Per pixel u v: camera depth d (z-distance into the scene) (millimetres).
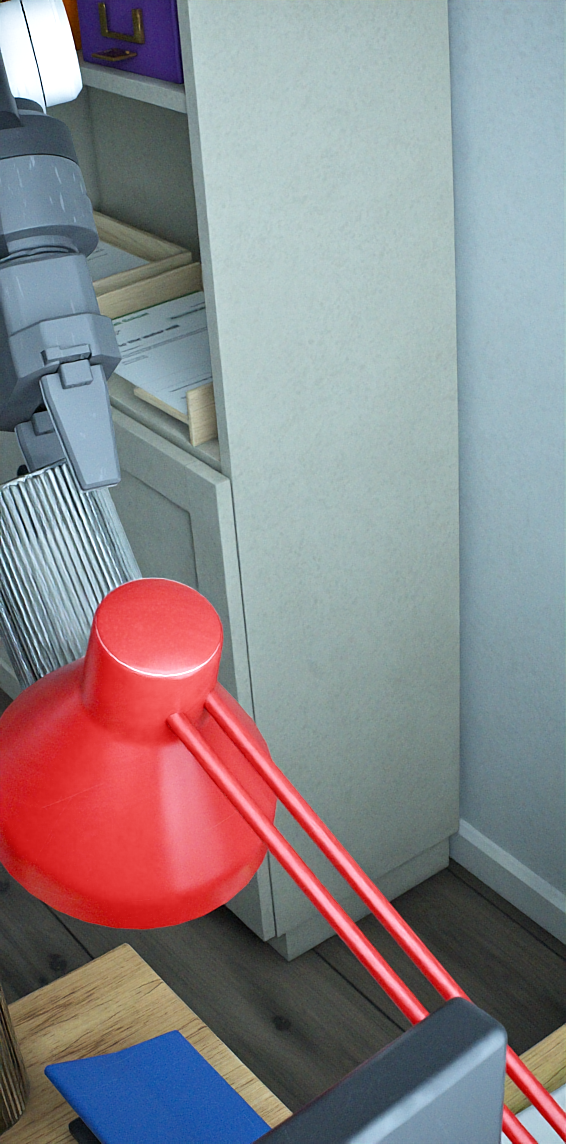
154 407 1730
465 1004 444
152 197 2110
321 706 1823
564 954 1987
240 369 1536
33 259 753
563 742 1862
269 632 1717
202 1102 870
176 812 618
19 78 772
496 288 1645
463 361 1743
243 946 2045
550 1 1404
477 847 2097
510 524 1788
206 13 1333
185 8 1324
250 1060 1873
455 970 1980
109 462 739
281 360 1564
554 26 1414
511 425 1716
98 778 611
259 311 1519
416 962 575
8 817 633
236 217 1453
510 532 1793
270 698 1763
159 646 583
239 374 1538
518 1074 560
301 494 1660
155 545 1778
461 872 2138
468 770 2068
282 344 1556
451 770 2040
